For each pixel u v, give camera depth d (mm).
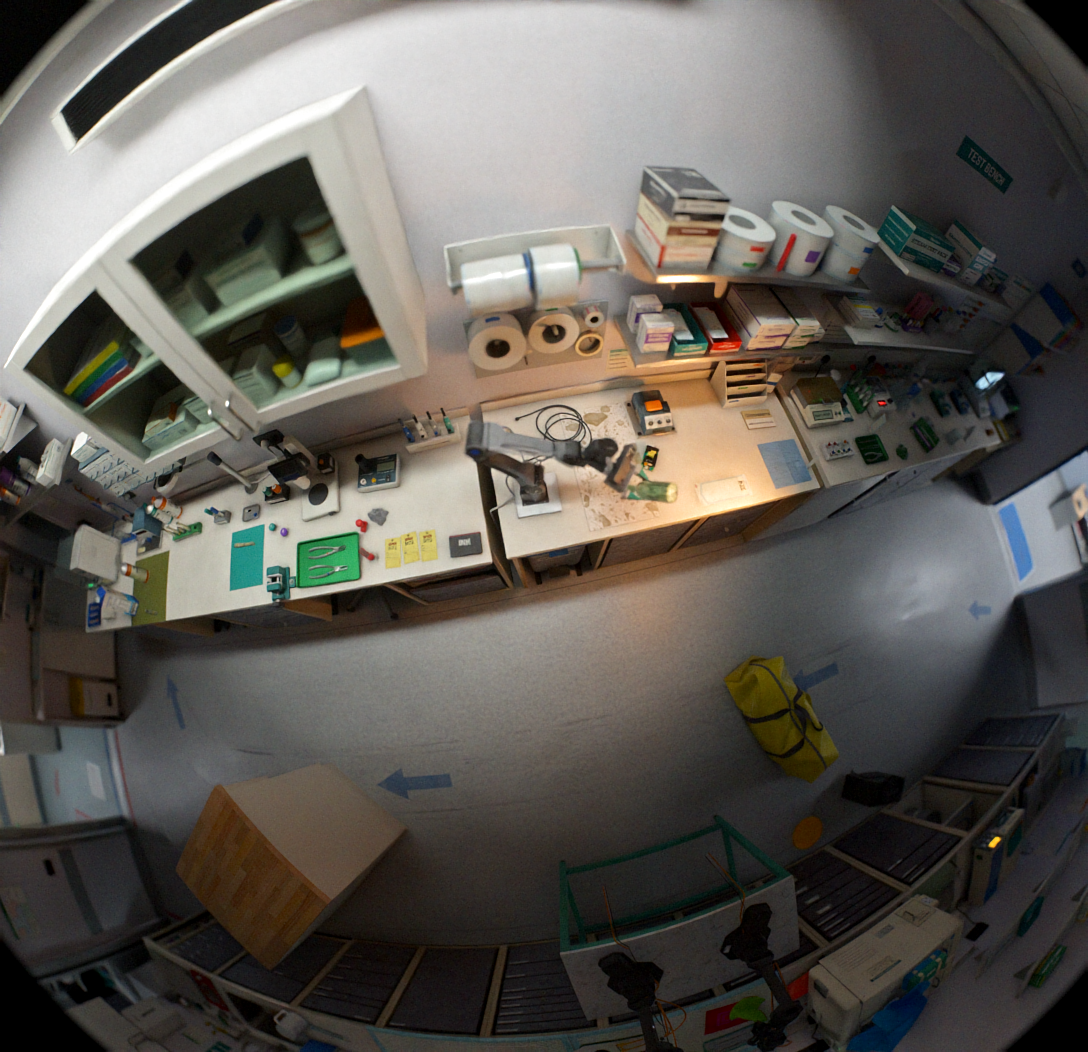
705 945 831
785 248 777
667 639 2088
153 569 1289
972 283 784
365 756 1839
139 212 283
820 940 783
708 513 1383
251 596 1267
